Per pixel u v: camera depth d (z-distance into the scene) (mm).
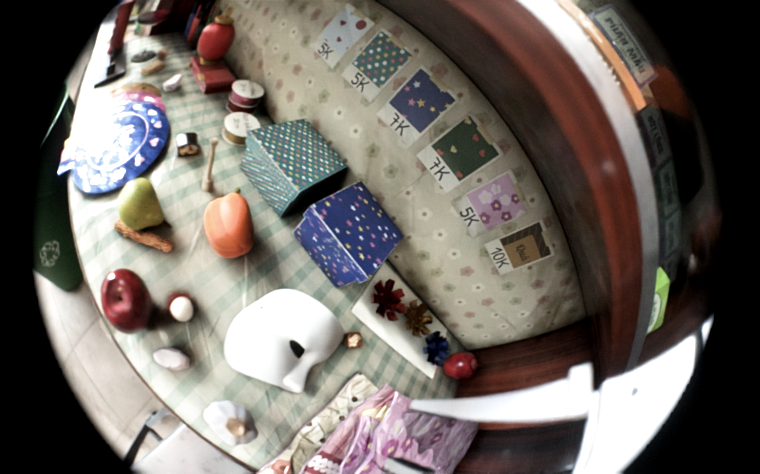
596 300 144
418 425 197
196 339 182
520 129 177
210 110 324
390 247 372
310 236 336
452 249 405
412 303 459
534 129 118
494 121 263
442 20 92
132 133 171
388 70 288
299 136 343
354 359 322
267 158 285
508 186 300
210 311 214
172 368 126
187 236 229
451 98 274
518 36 52
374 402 241
